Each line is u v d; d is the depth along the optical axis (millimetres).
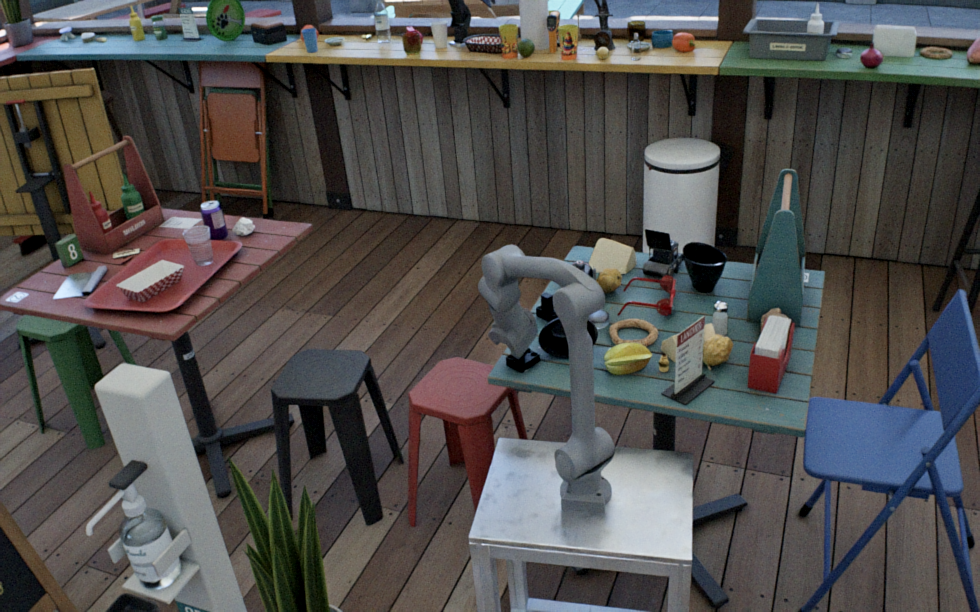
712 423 2947
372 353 3488
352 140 4545
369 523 2646
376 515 2652
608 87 3891
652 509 1715
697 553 2457
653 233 2278
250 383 3369
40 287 2569
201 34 4528
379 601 2394
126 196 2823
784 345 1891
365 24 4170
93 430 3063
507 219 4435
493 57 3645
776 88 3625
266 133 4539
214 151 4694
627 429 2952
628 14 8407
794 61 3263
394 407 3161
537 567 2456
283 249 2682
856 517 2526
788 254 1987
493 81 4081
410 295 3881
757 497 2629
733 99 3703
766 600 2297
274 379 3380
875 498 2586
